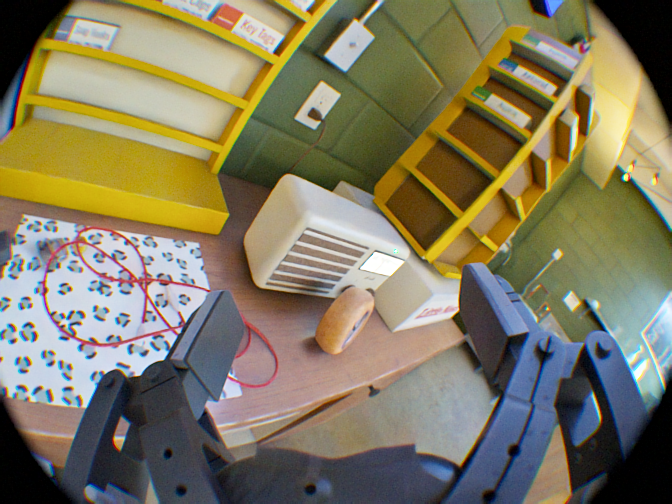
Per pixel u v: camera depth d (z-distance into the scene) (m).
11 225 0.174
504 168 0.493
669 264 1.336
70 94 0.263
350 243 0.424
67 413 0.130
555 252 2.593
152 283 0.309
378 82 0.645
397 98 0.710
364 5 0.459
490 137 0.560
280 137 0.654
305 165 0.757
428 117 0.817
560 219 2.609
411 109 0.763
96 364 0.188
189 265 0.375
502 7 0.531
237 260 0.455
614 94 0.914
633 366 1.491
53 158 0.239
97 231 0.291
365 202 0.726
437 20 0.542
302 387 0.345
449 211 0.624
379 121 0.750
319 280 0.458
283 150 0.687
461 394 2.207
